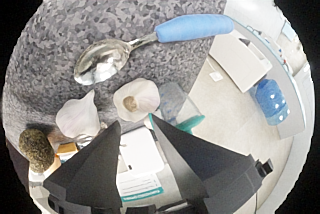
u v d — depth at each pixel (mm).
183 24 56
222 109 593
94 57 70
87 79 77
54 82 60
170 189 417
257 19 557
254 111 570
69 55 52
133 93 108
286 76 245
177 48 107
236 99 620
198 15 54
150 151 323
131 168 305
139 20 59
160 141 70
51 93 66
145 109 111
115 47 70
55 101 78
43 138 80
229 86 669
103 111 163
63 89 76
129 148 325
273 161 341
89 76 78
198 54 131
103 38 60
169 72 148
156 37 68
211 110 594
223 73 725
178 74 163
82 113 88
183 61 135
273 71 399
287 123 307
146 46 89
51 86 60
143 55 99
